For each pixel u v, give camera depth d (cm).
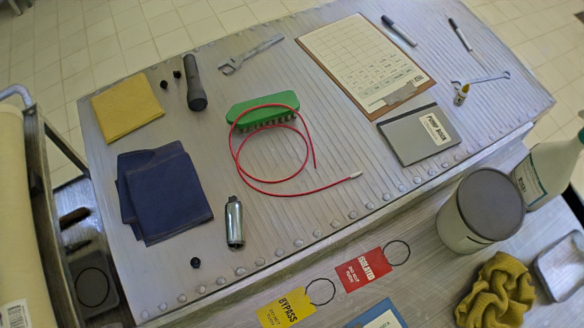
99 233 97.5
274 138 80.0
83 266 92.3
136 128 80.5
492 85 88.9
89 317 83.0
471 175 55.4
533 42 211.1
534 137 174.7
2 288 45.7
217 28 206.1
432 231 63.4
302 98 85.2
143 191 71.0
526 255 60.8
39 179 65.8
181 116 82.5
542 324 54.5
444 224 59.9
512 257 55.3
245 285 53.1
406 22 98.9
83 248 95.2
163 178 72.6
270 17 210.6
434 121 81.4
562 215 64.5
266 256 68.1
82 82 188.0
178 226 69.6
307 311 56.8
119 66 193.0
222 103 84.3
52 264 58.8
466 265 60.3
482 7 224.6
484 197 53.6
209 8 215.1
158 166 73.8
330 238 56.6
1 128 60.5
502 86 89.0
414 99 85.7
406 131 80.0
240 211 68.8
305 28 96.4
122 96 84.2
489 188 54.3
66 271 57.9
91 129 80.9
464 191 54.1
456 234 56.8
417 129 80.3
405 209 63.6
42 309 47.7
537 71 198.2
